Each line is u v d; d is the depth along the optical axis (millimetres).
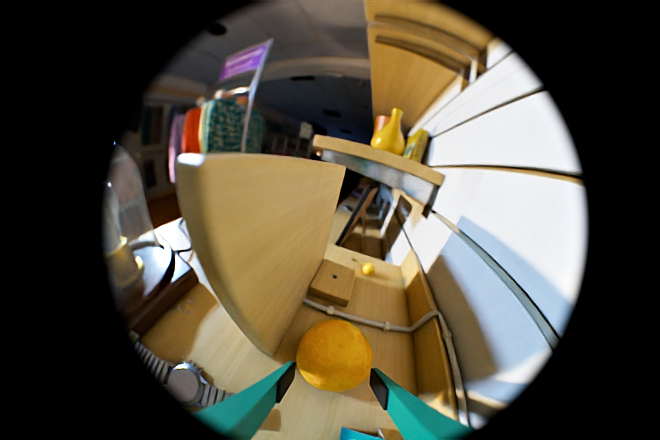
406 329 144
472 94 121
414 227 315
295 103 3189
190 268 105
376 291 209
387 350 121
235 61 397
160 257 87
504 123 73
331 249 284
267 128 3841
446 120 228
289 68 1173
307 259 122
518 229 63
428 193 254
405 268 257
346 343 85
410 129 639
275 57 990
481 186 121
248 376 63
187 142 499
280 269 71
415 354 114
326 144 242
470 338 72
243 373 63
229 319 103
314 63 1088
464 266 123
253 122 700
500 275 78
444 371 65
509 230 73
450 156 206
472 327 77
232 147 646
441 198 220
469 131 146
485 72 74
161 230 142
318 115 4184
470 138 144
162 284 66
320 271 195
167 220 1025
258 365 76
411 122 556
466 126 153
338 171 128
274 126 4108
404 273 253
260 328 58
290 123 4893
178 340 51
